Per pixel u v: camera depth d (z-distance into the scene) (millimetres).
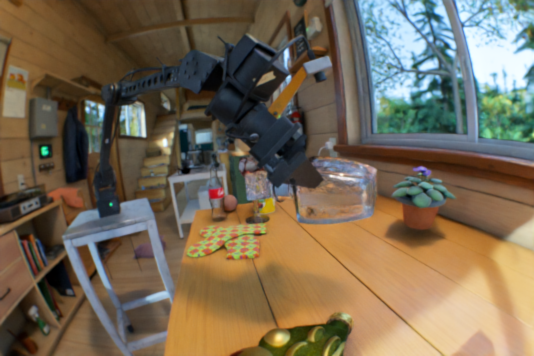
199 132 8982
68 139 1352
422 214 418
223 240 502
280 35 1755
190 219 2278
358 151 891
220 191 665
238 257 443
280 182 225
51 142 1209
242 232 545
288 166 222
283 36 1781
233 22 2493
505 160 299
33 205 695
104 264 1624
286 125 247
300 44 1311
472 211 434
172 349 203
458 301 220
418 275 311
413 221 438
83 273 519
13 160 702
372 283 319
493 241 333
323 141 1273
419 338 186
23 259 526
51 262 800
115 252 1894
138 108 4041
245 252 456
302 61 1178
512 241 301
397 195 439
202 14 2581
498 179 337
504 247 294
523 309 131
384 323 229
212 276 380
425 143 660
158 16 2299
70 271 1067
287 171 223
